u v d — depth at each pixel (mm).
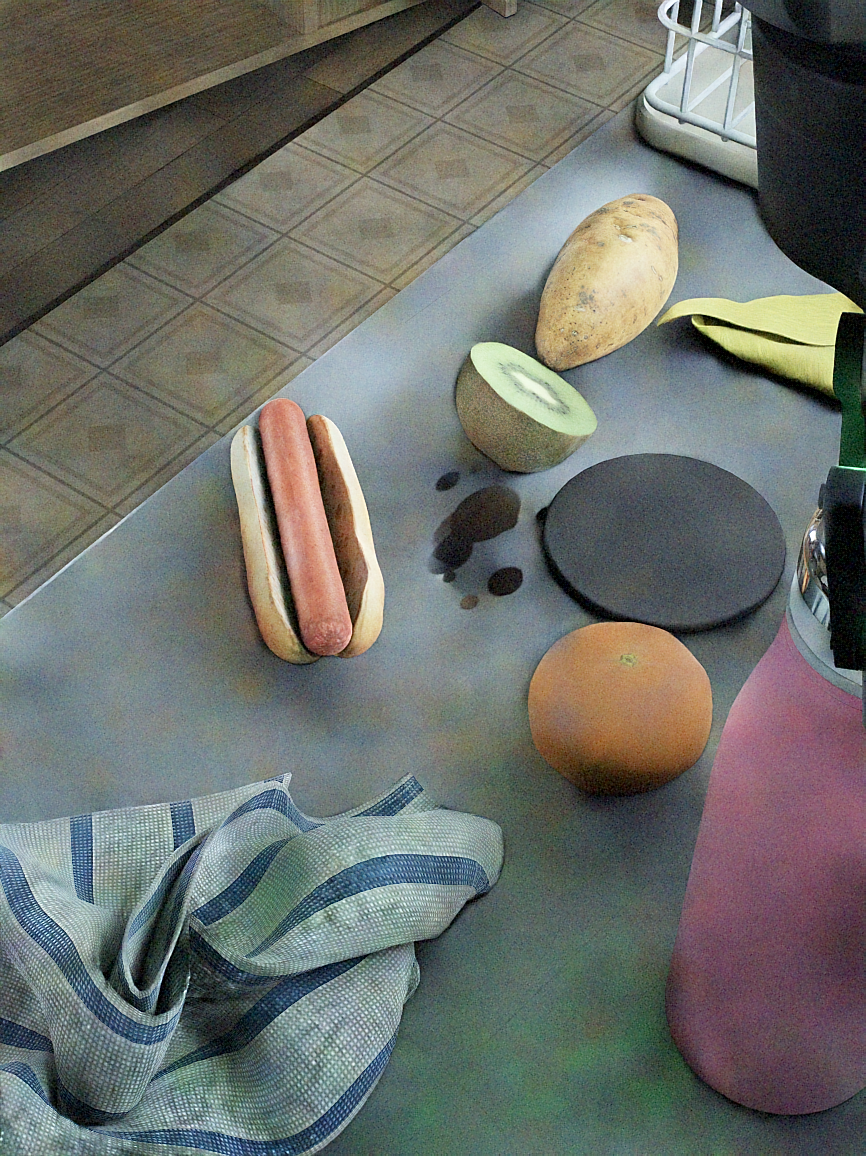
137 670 691
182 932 546
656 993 604
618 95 2399
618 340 793
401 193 2245
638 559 726
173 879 580
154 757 664
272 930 572
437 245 2177
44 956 548
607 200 897
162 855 634
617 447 779
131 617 709
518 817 650
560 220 885
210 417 1968
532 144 2321
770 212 363
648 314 798
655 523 741
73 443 1936
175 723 675
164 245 2165
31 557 1825
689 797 658
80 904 567
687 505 747
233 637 703
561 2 2551
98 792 653
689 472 761
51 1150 525
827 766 459
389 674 693
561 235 877
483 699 686
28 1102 528
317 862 578
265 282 2123
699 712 632
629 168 915
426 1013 598
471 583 725
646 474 759
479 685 690
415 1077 582
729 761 490
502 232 878
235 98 2374
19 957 555
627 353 820
